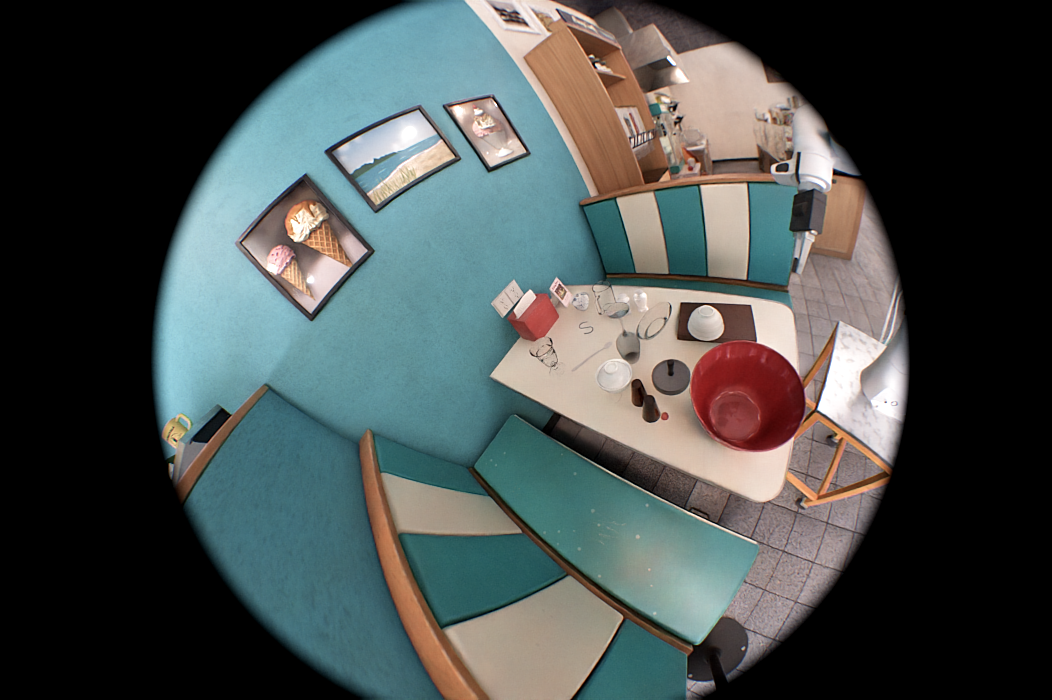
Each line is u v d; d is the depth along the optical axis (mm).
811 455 531
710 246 895
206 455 122
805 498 420
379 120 435
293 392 523
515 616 290
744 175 523
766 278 752
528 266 1119
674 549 466
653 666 170
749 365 413
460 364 989
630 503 644
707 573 357
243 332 362
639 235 1162
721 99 1912
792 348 399
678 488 910
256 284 368
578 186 1222
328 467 465
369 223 589
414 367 846
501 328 1098
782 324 452
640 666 174
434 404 939
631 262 1355
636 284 1349
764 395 382
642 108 1074
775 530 475
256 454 255
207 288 228
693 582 362
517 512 828
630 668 171
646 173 1525
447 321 902
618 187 1235
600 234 1343
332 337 603
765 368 372
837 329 316
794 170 143
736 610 345
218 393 301
